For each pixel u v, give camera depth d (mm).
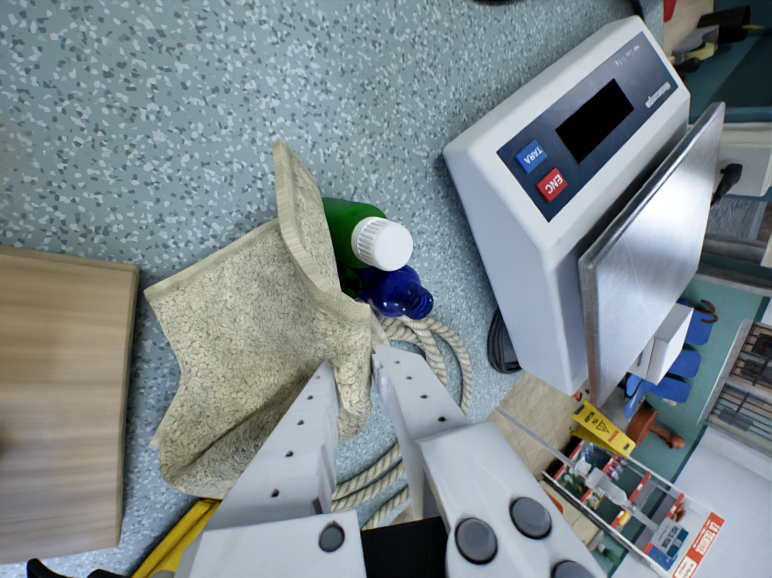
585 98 213
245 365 161
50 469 138
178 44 127
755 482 2750
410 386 90
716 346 2281
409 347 274
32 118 110
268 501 59
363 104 182
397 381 93
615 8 276
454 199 245
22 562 141
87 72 114
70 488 145
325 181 185
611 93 220
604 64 220
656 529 1356
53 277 118
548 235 199
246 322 158
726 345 2204
